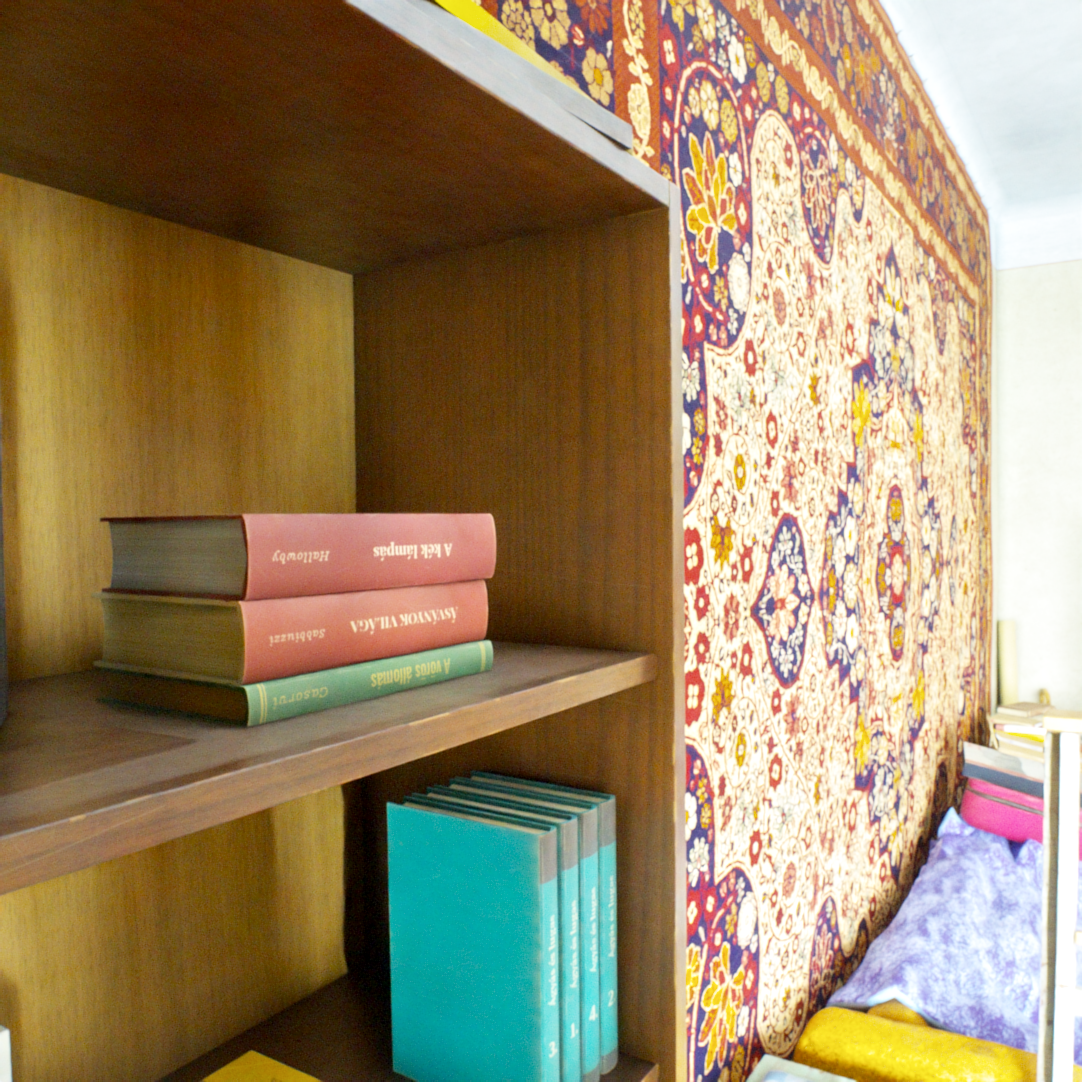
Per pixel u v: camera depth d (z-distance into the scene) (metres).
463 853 0.595
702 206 1.417
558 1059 0.578
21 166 0.528
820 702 1.907
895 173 2.521
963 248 3.507
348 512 0.778
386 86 0.441
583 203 0.610
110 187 0.565
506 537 0.700
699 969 1.402
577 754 0.670
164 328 0.631
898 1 2.559
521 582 0.694
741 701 1.562
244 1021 0.687
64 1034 0.570
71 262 0.574
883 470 2.399
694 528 1.383
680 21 1.343
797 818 1.784
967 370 3.582
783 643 1.739
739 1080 1.578
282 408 0.718
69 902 0.574
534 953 0.566
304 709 0.441
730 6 1.518
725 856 1.493
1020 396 4.373
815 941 1.909
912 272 2.700
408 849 0.621
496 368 0.701
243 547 0.422
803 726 1.812
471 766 0.725
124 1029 0.605
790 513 1.759
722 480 1.474
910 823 2.709
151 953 0.622
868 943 2.301
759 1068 1.476
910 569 2.661
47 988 0.561
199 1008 0.654
